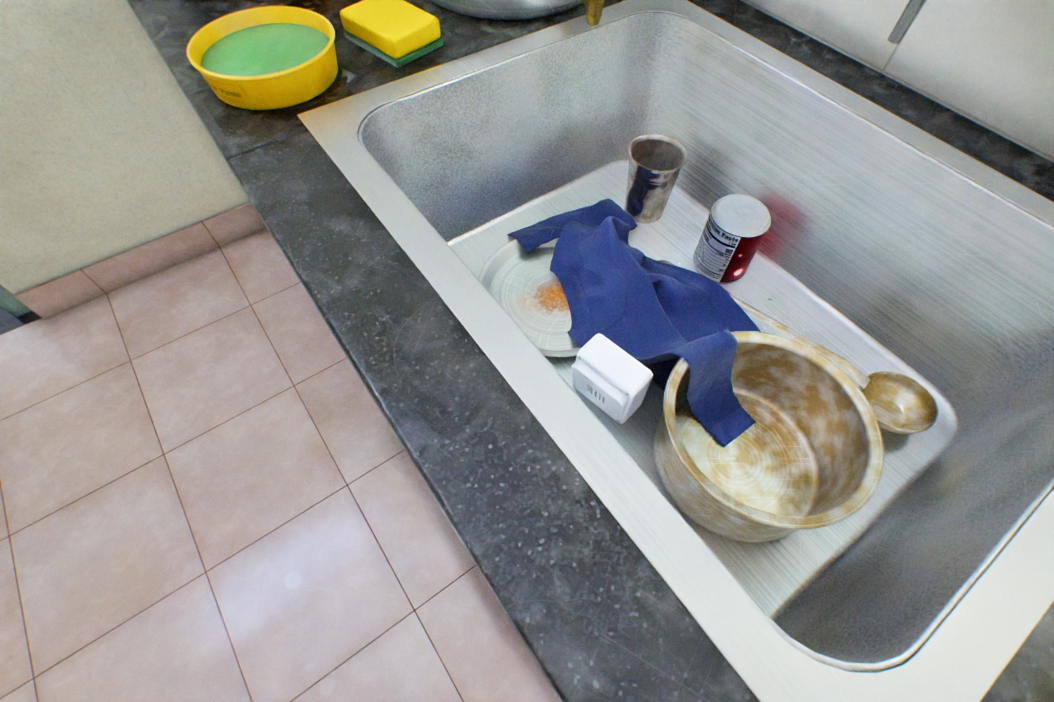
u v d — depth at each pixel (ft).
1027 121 1.566
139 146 4.064
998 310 1.597
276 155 1.516
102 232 4.335
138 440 3.922
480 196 2.162
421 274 1.277
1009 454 1.294
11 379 4.187
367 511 3.664
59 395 4.117
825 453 1.654
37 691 3.058
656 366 1.884
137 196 4.303
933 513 1.313
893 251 1.772
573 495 0.984
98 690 3.066
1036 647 0.859
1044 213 1.432
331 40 1.645
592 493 0.987
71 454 3.853
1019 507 1.011
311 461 3.857
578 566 0.915
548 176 2.328
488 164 2.074
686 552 0.927
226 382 4.207
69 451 3.866
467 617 3.311
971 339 1.697
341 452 3.899
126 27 3.535
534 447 1.035
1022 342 1.580
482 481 0.996
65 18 3.330
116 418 4.017
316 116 1.616
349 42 1.870
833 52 1.892
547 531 0.947
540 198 2.384
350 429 4.002
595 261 2.066
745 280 2.146
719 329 1.611
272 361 4.323
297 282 4.791
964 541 1.053
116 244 4.466
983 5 1.520
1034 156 1.578
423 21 1.772
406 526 3.612
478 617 3.312
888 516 1.558
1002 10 1.493
